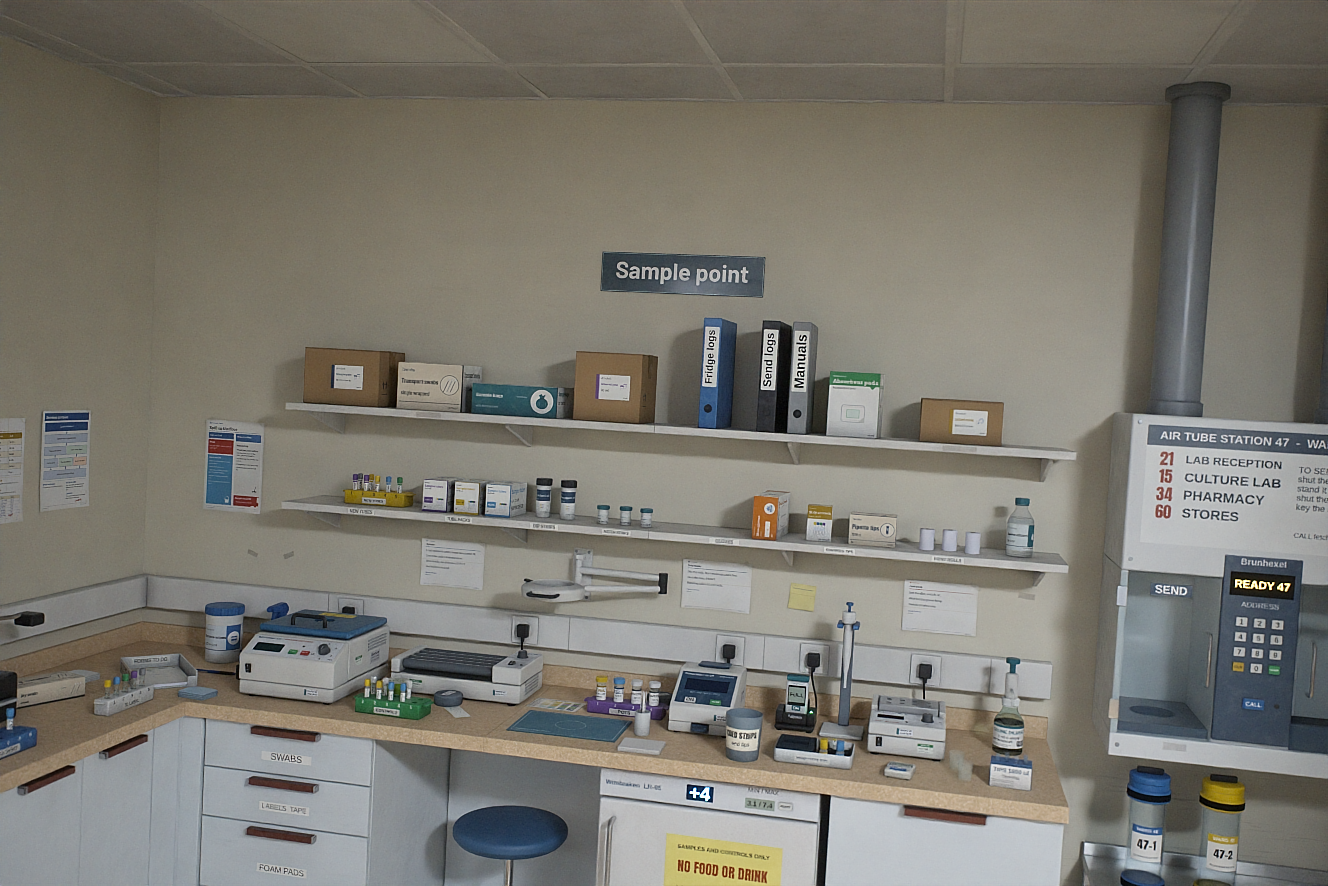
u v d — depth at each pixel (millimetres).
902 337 3567
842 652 3467
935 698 3579
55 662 3680
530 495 3815
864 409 3396
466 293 3838
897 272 3565
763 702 3661
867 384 3393
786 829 3085
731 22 2870
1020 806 2934
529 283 3795
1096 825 3496
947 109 3522
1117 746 3151
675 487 3719
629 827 3169
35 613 3263
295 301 3958
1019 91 3356
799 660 3607
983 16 2713
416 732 3248
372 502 3730
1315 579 3044
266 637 3523
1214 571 3092
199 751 3405
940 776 3096
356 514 3655
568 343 3775
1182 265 3190
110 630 3937
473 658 3678
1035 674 3470
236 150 3985
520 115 3785
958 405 3332
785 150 3621
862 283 3586
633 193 3719
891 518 3407
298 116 3937
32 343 3533
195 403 4043
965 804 2961
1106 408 3457
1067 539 3489
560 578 3803
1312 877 3355
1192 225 3179
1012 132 3487
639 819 3163
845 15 2768
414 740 3250
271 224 3968
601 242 3744
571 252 3764
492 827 3478
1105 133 3436
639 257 3713
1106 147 3436
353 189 3906
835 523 3623
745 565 3677
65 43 3403
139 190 3957
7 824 2787
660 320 3713
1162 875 3354
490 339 3826
